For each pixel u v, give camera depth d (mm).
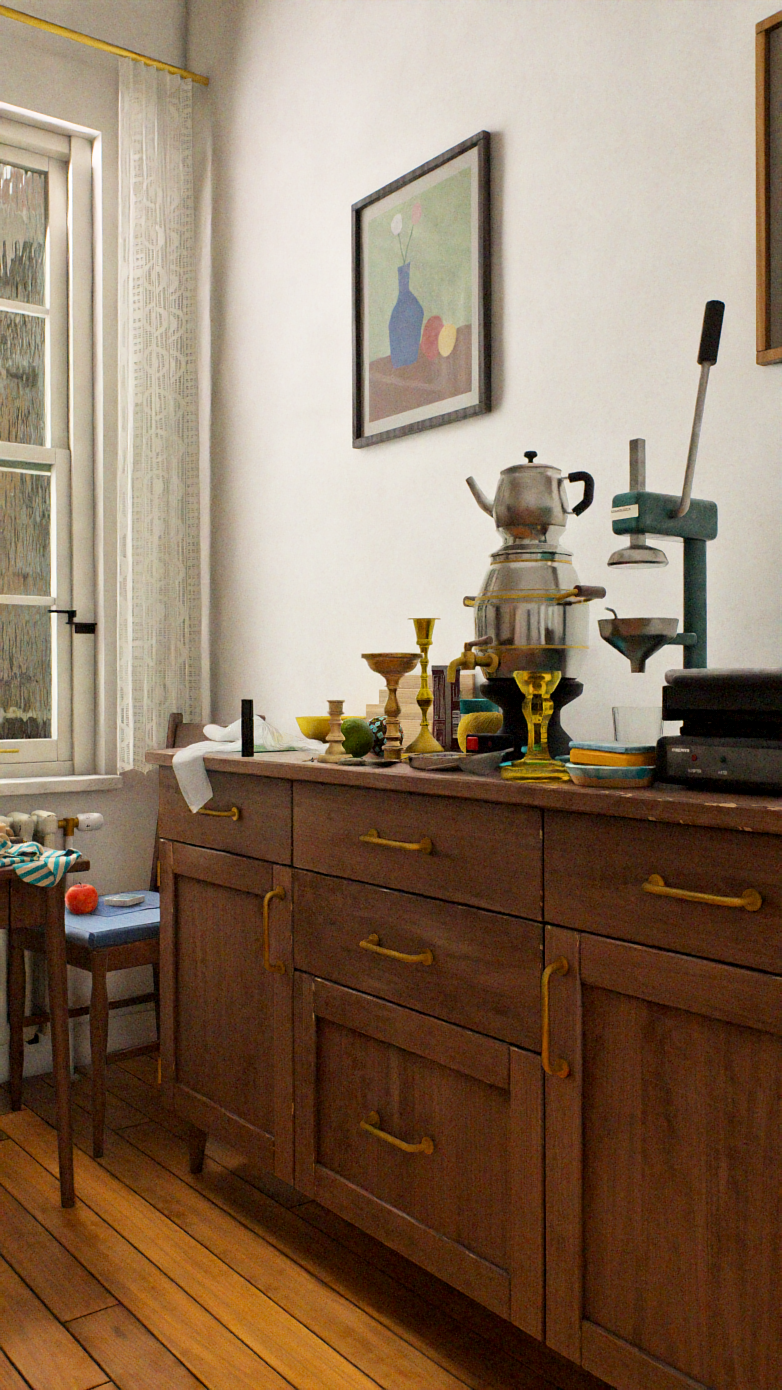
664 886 1299
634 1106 1383
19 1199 2252
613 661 2005
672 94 1896
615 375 1997
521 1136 1526
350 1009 1832
